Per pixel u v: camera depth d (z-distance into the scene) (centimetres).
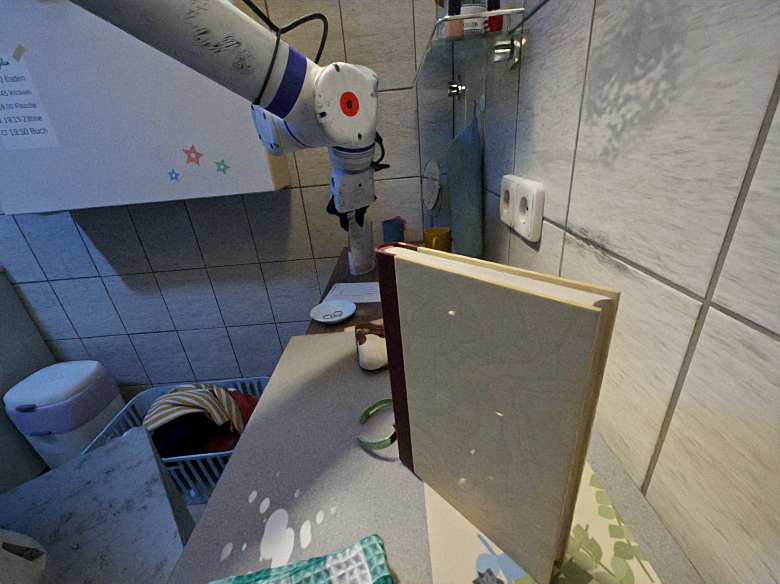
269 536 28.6
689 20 22.4
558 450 18.4
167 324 136.8
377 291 82.7
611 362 33.9
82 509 51.6
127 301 132.5
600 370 17.5
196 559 27.5
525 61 48.9
